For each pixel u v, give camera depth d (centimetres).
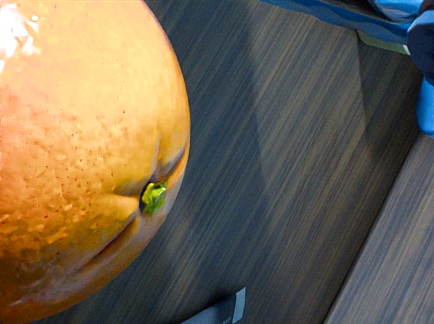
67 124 20.3
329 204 50.5
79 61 20.6
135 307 38.9
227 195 42.3
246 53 40.6
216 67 39.1
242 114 41.6
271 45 42.0
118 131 20.9
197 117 39.0
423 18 15.4
